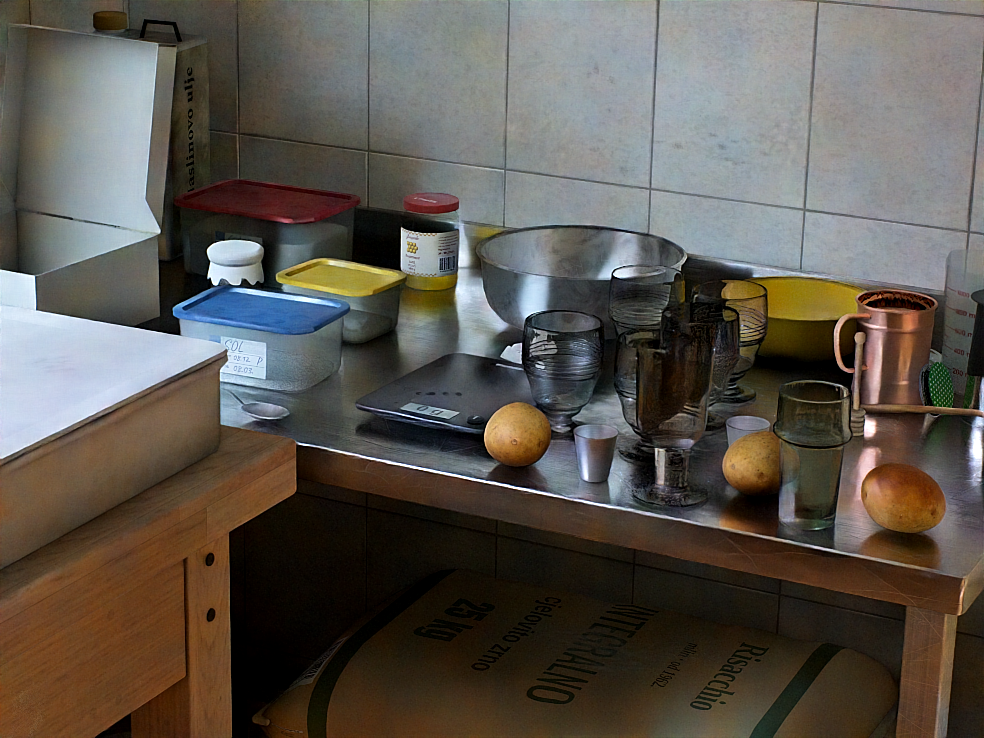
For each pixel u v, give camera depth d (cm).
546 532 306.8
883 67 268.4
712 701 249.2
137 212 273.7
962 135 266.2
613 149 287.2
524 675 254.4
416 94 298.0
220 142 314.1
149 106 271.5
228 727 236.0
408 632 264.6
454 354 257.4
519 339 269.5
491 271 266.8
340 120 304.4
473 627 266.3
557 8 285.6
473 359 255.8
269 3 304.6
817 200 276.5
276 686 327.6
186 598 225.3
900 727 213.9
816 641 268.6
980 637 282.2
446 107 296.5
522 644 262.1
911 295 249.9
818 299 272.3
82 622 210.0
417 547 317.1
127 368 216.3
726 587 296.4
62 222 279.3
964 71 264.1
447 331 271.9
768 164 278.2
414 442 234.7
